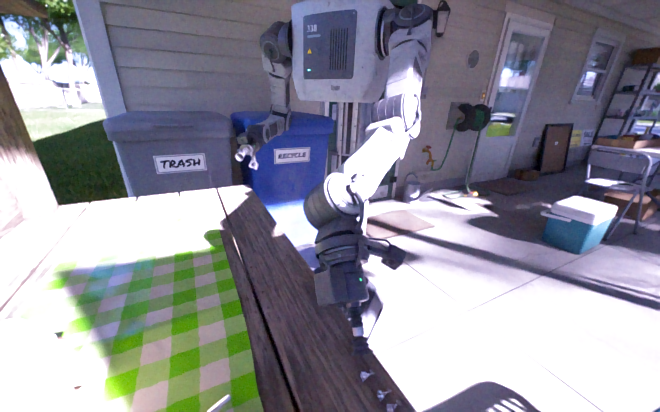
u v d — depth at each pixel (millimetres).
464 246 2211
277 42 847
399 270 1876
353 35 723
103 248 494
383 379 278
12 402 182
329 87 798
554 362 1239
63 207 666
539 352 1287
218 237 544
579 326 1444
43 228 562
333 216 326
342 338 325
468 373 1178
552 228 2251
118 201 711
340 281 288
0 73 530
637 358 1270
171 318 340
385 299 1600
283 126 1138
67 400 234
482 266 1948
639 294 1704
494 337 1362
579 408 1054
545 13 3331
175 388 262
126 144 1320
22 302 365
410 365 1206
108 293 383
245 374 278
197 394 258
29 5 474
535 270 1919
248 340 316
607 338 1375
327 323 346
